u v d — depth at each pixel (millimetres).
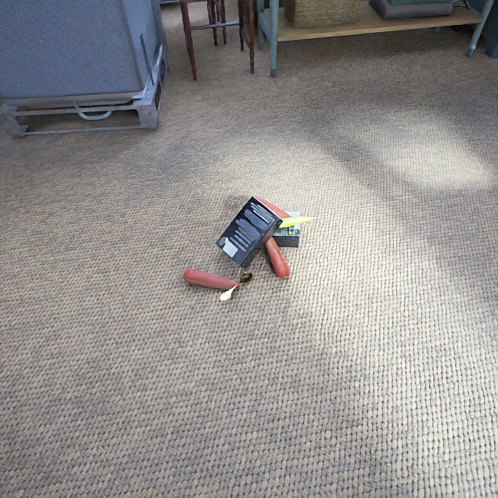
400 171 1347
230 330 956
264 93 1736
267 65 1922
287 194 1282
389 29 1747
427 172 1339
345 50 2015
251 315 983
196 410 832
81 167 1410
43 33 1265
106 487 743
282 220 1048
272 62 1782
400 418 811
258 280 1054
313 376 874
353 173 1346
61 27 1254
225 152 1447
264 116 1607
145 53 1470
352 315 975
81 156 1455
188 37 1683
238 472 753
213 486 739
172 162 1415
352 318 969
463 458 759
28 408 845
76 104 1473
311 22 1739
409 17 1783
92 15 1233
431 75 1809
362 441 784
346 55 1975
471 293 1009
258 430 802
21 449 791
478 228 1160
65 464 771
